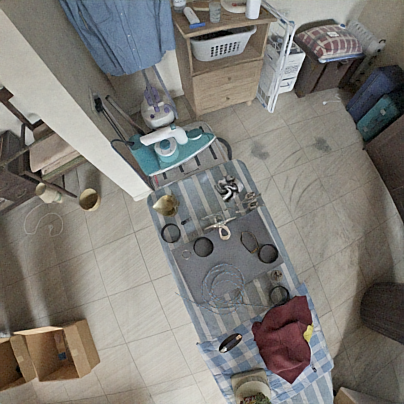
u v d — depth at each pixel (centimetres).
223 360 56.8
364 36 140.1
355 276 144.3
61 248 156.5
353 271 145.4
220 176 71.5
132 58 99.1
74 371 114.9
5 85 41.4
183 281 63.5
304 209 159.3
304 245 152.4
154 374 131.2
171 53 141.0
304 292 61.1
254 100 186.1
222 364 56.4
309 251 151.1
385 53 141.5
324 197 161.2
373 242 150.2
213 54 122.7
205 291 62.4
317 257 149.7
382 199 159.1
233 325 59.7
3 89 88.2
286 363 52.5
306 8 129.1
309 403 51.3
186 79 145.9
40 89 49.2
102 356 134.5
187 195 70.2
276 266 63.5
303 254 150.8
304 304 59.7
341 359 128.1
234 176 71.4
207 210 68.8
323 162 168.8
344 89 190.8
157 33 90.2
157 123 166.2
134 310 144.0
